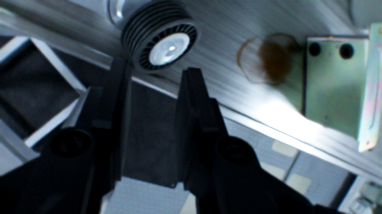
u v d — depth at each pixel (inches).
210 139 2.66
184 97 3.37
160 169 47.80
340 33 10.62
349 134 8.83
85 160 2.02
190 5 8.17
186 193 51.69
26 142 33.43
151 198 49.26
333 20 10.29
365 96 7.93
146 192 48.47
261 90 10.08
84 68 38.15
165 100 44.02
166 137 46.26
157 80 8.07
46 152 1.99
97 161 2.29
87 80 38.78
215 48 8.90
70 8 7.03
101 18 7.41
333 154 12.84
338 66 8.70
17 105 36.30
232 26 8.86
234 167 2.28
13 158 10.80
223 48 9.00
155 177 48.01
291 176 60.70
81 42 7.06
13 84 35.27
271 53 9.68
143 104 42.96
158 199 49.87
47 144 2.07
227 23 8.77
